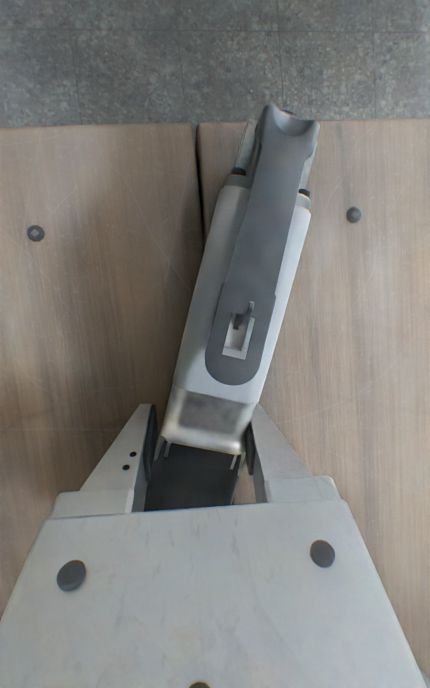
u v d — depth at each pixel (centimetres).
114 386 17.3
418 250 18.6
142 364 17.3
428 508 20.5
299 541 8.7
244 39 100.0
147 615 7.2
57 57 94.3
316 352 18.5
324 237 17.9
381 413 19.4
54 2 92.8
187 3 97.0
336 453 19.3
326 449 19.2
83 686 6.2
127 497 10.9
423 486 20.3
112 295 16.8
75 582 7.5
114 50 96.0
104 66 96.1
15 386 16.7
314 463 19.2
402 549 20.5
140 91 97.9
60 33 93.8
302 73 103.1
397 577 20.7
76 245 16.3
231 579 7.8
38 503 17.4
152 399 17.6
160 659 6.5
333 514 9.3
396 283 18.7
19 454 17.0
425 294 19.0
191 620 7.1
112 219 16.4
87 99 96.4
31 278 16.2
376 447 19.6
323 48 103.1
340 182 17.7
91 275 16.6
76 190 16.1
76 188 16.1
